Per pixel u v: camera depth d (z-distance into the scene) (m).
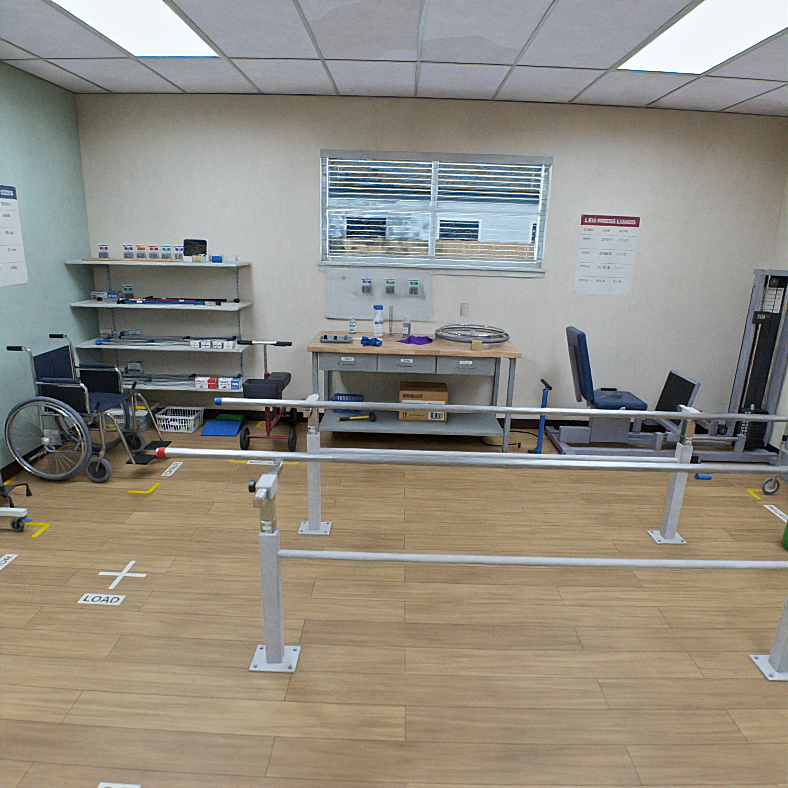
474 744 1.815
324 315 4.694
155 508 3.328
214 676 2.066
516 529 3.221
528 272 4.561
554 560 2.014
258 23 2.766
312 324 4.717
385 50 3.146
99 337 4.679
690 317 4.664
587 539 3.129
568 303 4.643
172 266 4.588
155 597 2.509
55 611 2.379
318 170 4.362
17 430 3.719
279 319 4.708
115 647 2.188
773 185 4.347
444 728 1.875
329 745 1.796
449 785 1.669
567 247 4.511
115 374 3.933
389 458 2.088
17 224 3.633
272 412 4.738
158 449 2.090
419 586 2.664
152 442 4.021
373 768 1.719
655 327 4.692
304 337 4.751
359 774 1.697
